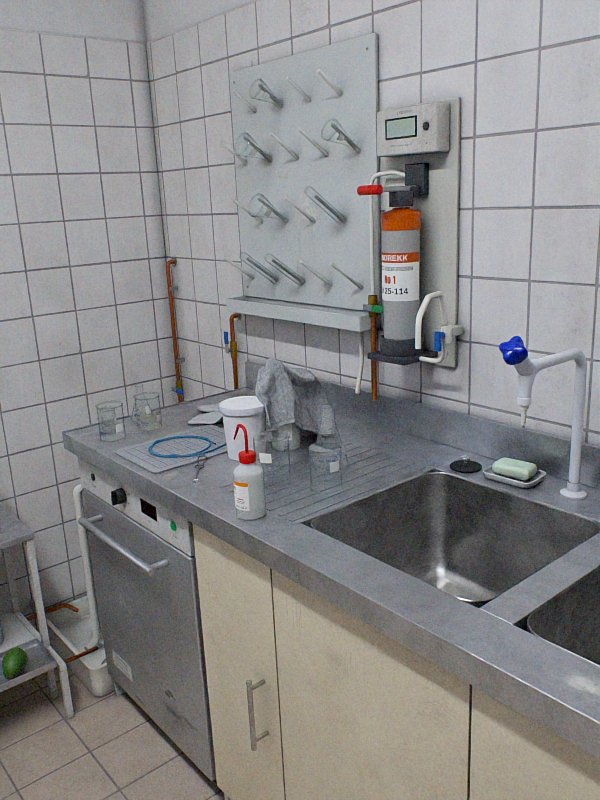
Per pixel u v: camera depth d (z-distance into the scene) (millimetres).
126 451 1840
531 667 951
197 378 2676
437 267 1692
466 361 1700
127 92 2460
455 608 1092
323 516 1436
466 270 1645
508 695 942
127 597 1987
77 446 1954
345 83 1789
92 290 2509
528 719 969
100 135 2427
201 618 1669
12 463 2440
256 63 2050
